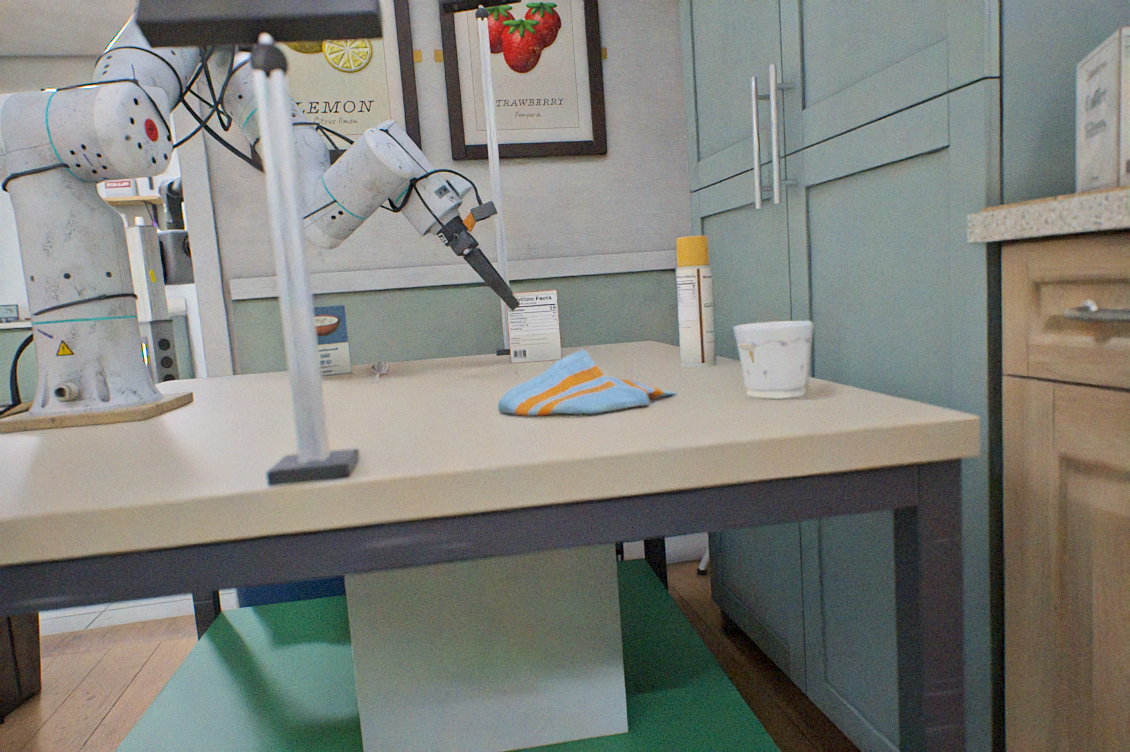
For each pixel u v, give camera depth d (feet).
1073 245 2.426
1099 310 2.195
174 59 3.670
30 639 5.943
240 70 4.217
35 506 1.858
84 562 1.840
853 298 3.777
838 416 2.245
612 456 1.968
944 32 2.985
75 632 7.110
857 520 3.934
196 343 15.914
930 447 2.095
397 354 7.057
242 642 4.879
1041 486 2.644
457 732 3.467
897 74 3.251
